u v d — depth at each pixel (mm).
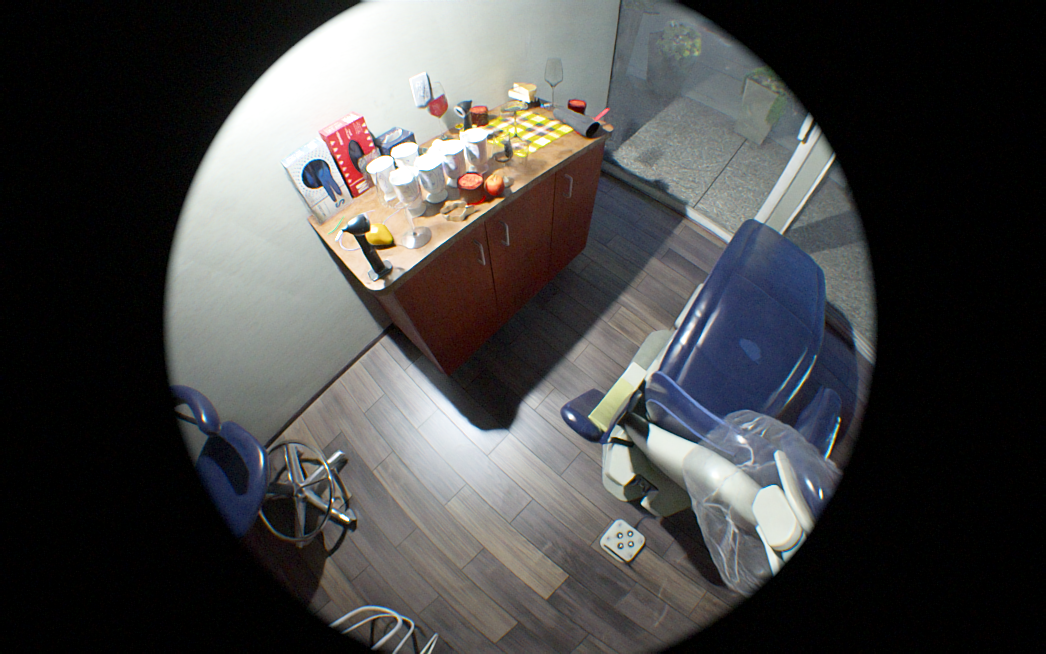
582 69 1496
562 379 1555
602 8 1235
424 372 1587
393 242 851
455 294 1106
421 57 874
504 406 1496
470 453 1390
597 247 1962
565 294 1794
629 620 991
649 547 1151
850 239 2073
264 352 1101
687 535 1160
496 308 1422
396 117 977
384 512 1251
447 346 1285
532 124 1177
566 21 1167
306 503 1246
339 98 776
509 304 1502
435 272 948
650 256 1924
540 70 1302
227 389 1013
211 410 638
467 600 1065
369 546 1168
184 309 722
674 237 2006
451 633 984
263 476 775
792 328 877
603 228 2044
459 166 908
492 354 1628
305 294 1134
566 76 1453
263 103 606
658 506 932
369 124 918
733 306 940
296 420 1454
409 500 1282
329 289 1223
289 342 1189
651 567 1105
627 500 1253
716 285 985
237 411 1106
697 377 939
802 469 210
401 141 942
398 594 1065
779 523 247
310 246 1034
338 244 878
